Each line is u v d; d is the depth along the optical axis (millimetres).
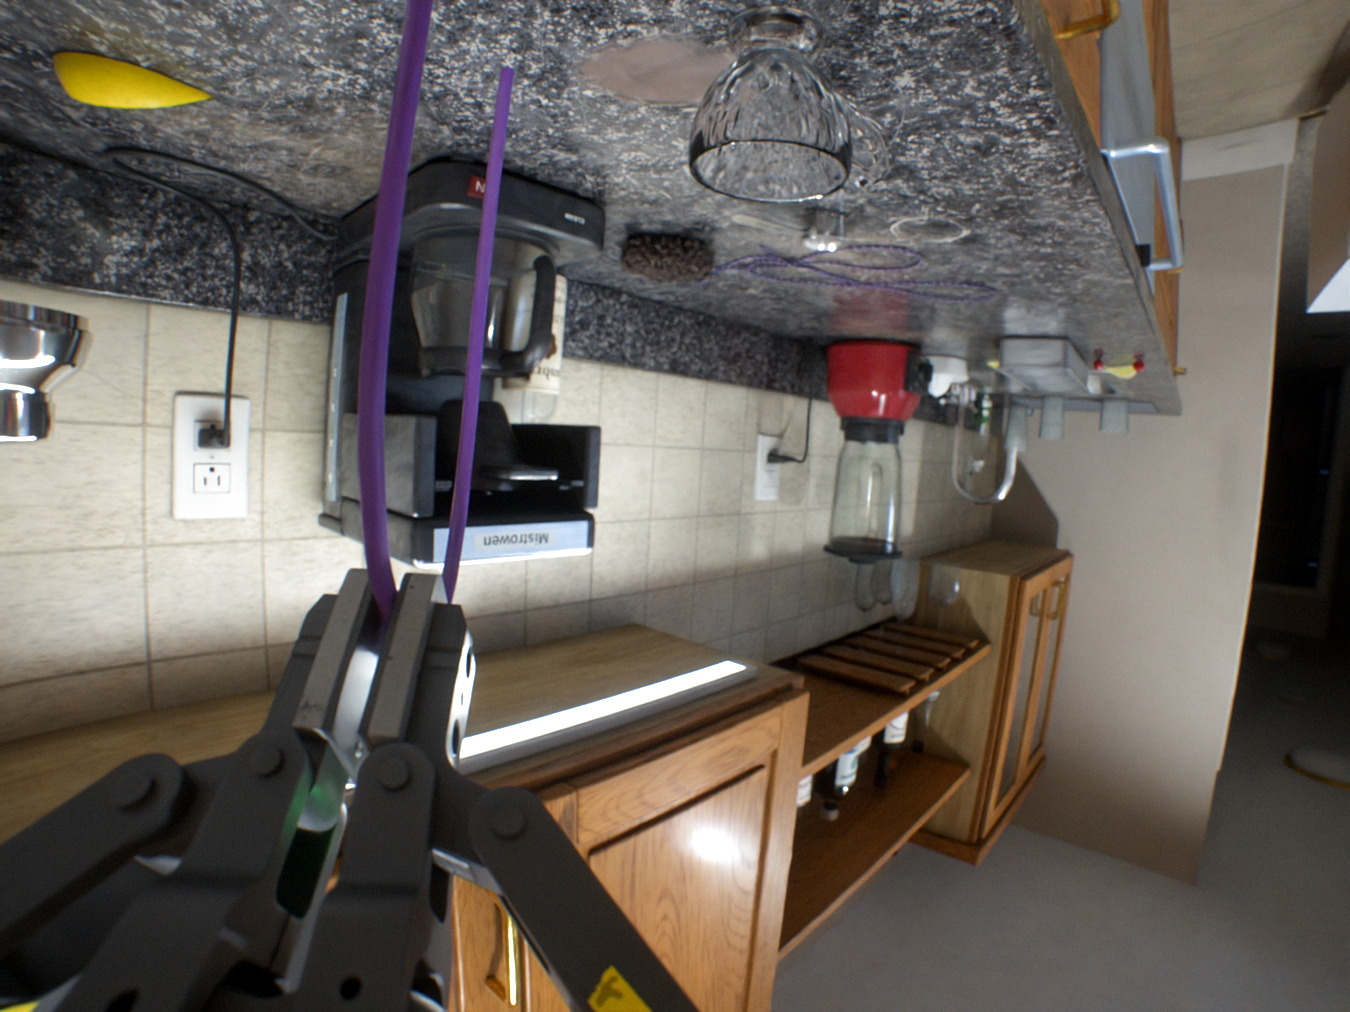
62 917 84
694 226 594
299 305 576
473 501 573
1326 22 1318
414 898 75
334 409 566
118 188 453
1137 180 768
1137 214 769
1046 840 2106
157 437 501
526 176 481
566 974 74
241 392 554
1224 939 1607
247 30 278
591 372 880
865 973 1499
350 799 412
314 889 91
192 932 66
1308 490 6131
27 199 419
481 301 193
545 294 471
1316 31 1341
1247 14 1293
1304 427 5944
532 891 82
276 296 558
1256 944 1599
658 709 649
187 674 530
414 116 102
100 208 447
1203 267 1812
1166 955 1541
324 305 595
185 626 528
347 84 329
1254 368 1730
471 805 94
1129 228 696
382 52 299
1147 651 1943
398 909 73
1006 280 670
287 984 83
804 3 256
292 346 586
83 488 463
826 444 1350
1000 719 1571
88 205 442
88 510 466
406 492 447
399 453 454
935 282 709
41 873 73
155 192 471
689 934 636
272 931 78
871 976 1488
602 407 900
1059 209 454
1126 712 1979
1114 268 572
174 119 364
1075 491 2114
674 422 1009
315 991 64
